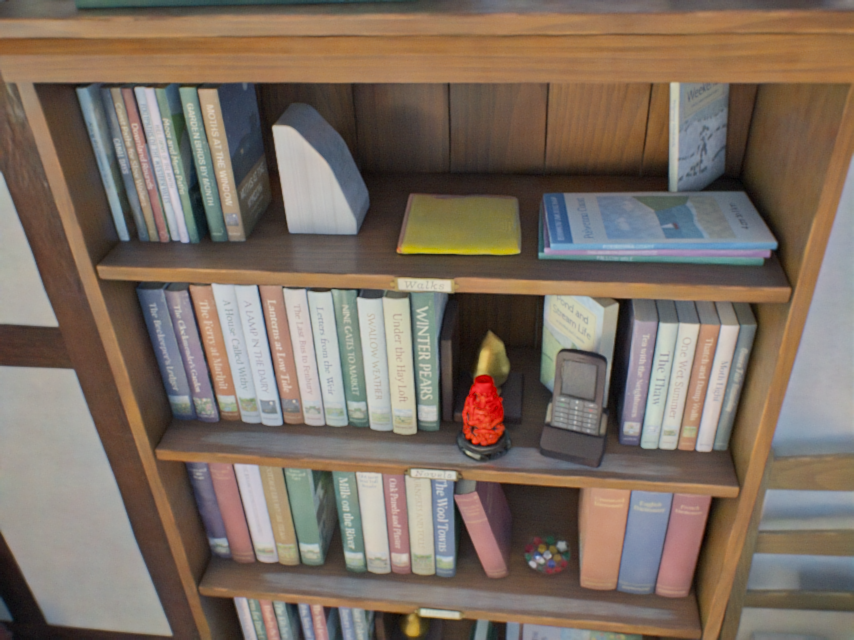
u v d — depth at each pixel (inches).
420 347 40.00
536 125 41.32
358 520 47.22
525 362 47.93
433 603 47.76
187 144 36.03
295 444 42.69
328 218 37.40
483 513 45.96
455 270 34.60
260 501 47.66
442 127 42.04
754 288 32.58
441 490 44.96
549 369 45.00
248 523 49.29
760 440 36.78
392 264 35.26
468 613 47.32
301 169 36.13
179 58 29.74
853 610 54.76
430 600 47.94
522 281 33.80
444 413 43.39
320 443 42.67
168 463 44.69
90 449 61.62
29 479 64.65
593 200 37.69
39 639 78.10
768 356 35.36
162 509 45.26
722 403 39.47
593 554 46.44
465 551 50.91
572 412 40.11
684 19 26.07
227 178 35.87
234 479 46.65
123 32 28.78
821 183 29.73
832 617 61.52
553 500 54.23
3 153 47.34
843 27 25.59
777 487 50.63
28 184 48.34
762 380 36.11
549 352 44.42
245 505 48.15
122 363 39.26
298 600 48.79
